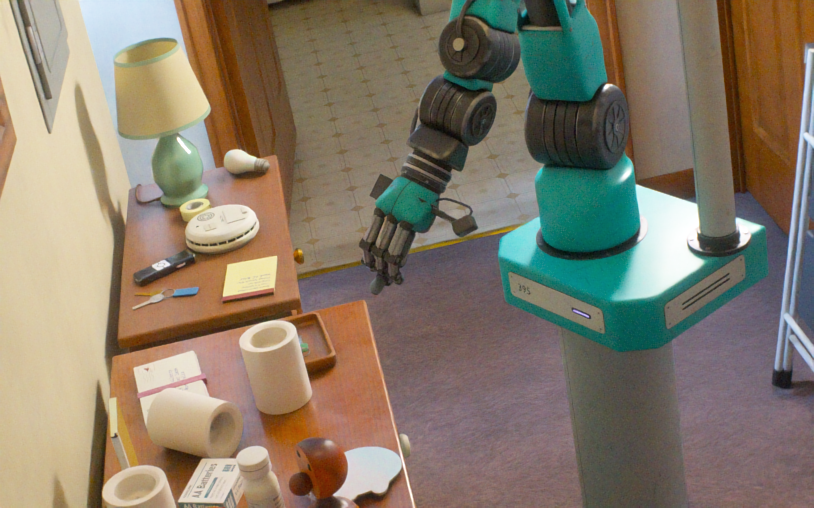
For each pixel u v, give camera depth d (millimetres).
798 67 3355
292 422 1924
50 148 2194
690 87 1852
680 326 1920
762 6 3518
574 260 1998
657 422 2142
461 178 4447
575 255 2010
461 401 3369
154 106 2540
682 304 1907
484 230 4112
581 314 1943
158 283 2409
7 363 1623
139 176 3815
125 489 1703
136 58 2638
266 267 2377
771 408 3114
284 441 1887
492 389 3390
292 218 4414
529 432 3209
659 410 2136
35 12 2216
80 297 2172
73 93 2531
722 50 3834
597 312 1913
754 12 3592
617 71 3854
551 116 1942
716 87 1843
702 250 1943
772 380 3134
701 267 1919
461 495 3052
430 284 3893
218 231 2460
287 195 4425
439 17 5846
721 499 2876
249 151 3961
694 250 1954
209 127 3763
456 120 1706
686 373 3297
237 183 2717
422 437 3269
